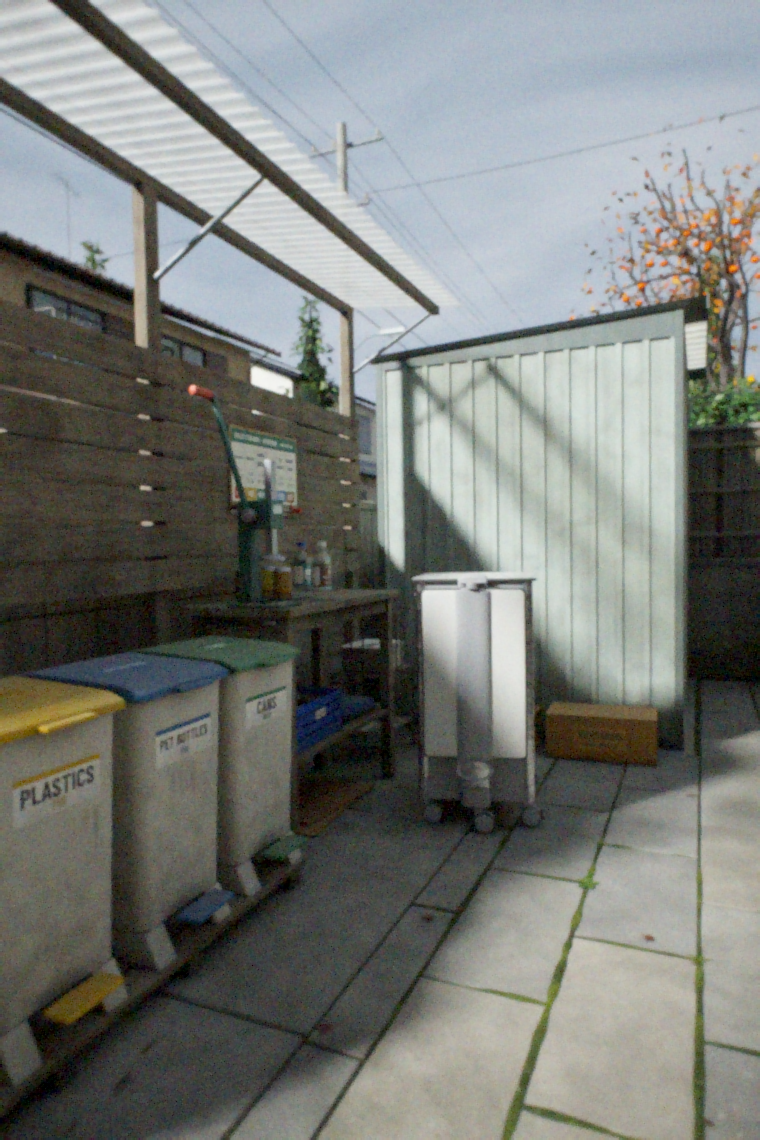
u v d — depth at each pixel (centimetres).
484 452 374.2
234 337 1629.7
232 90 180.4
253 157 205.8
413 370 387.6
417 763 329.6
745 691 469.2
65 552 200.2
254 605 234.2
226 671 184.5
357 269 309.4
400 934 186.9
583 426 354.1
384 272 295.6
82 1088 135.6
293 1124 126.4
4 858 127.9
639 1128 124.5
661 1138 122.3
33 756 132.8
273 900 205.7
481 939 184.1
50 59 176.2
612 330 345.7
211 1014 156.3
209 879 182.5
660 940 182.2
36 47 170.8
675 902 201.0
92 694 149.2
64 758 139.2
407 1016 154.7
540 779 305.2
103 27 154.0
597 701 356.7
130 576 223.1
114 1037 149.5
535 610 367.3
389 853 235.3
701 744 352.9
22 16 161.1
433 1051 144.0
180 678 170.5
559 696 364.4
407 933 187.3
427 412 384.4
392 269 298.5
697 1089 132.6
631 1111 128.2
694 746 348.8
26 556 188.6
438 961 174.7
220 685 191.8
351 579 369.8
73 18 150.3
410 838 246.9
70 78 183.2
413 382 387.8
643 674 347.7
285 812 215.0
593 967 171.2
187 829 173.8
